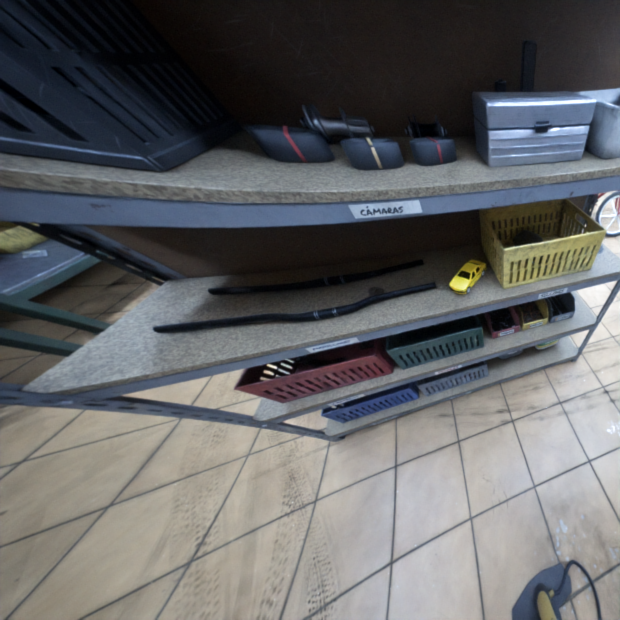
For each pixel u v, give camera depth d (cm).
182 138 41.4
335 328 65.3
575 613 88.0
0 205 34.7
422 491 106.9
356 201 41.1
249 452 118.0
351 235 79.2
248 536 100.3
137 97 38.7
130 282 190.5
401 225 81.9
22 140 34.3
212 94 50.6
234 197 36.9
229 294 72.6
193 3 48.3
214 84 53.2
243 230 70.5
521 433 124.0
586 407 134.4
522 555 95.1
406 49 55.3
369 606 88.3
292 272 80.7
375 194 41.1
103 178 34.1
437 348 93.3
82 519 107.9
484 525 100.0
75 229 65.0
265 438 121.4
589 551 96.7
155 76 42.6
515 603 87.8
